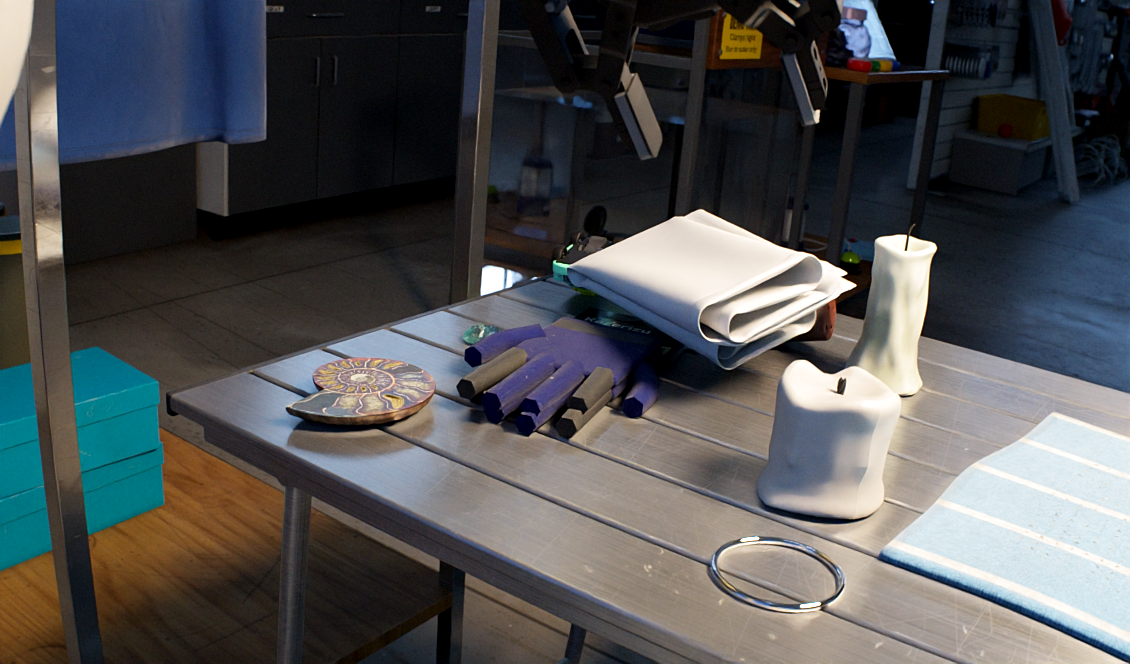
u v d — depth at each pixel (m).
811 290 0.737
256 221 3.777
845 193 2.835
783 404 0.597
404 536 0.610
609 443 0.676
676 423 0.714
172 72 1.193
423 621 1.315
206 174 3.602
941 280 3.943
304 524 0.722
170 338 2.735
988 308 3.634
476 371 0.709
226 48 1.219
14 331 1.508
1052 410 0.789
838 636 0.489
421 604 1.318
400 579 1.368
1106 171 6.818
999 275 4.107
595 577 0.525
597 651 1.621
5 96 0.245
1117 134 7.419
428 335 0.839
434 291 3.294
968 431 0.738
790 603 0.514
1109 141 7.469
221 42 1.217
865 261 3.443
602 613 0.507
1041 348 3.250
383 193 4.272
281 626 0.756
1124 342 3.393
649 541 0.569
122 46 1.107
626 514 0.590
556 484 0.617
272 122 3.628
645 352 0.781
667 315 0.742
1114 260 4.603
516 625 1.671
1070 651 0.483
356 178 4.033
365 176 4.069
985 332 3.360
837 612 0.510
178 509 1.480
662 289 0.753
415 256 3.654
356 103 3.927
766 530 0.583
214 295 3.096
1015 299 3.783
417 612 1.301
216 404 0.682
